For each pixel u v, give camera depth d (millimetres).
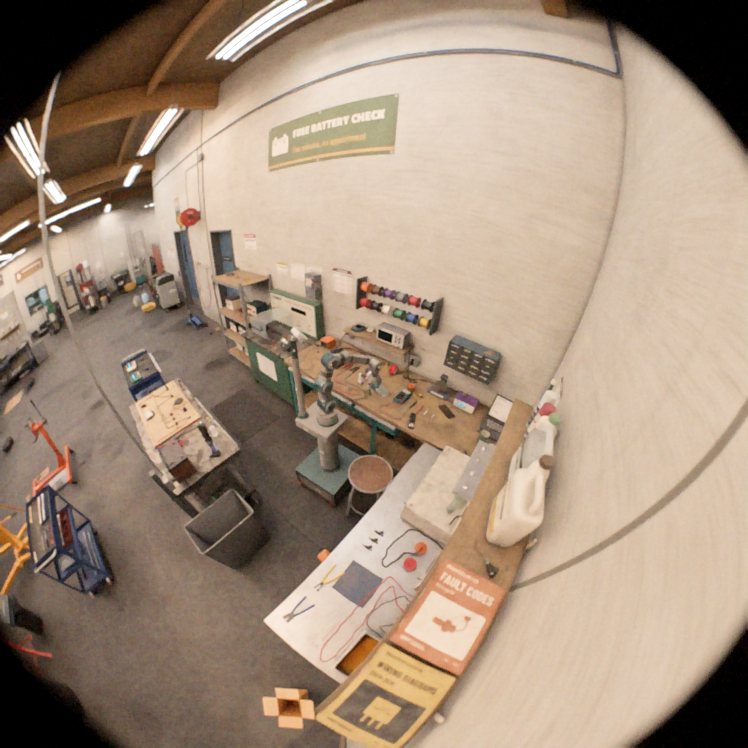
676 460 229
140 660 769
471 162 1302
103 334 4985
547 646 257
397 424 2048
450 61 801
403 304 2302
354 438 2705
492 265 1653
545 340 1673
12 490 1184
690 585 80
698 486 153
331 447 2114
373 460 2044
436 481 1475
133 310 6249
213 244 3906
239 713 720
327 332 3136
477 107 1001
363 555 1249
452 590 544
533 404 1975
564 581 375
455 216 1611
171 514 2002
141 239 7268
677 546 143
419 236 1865
